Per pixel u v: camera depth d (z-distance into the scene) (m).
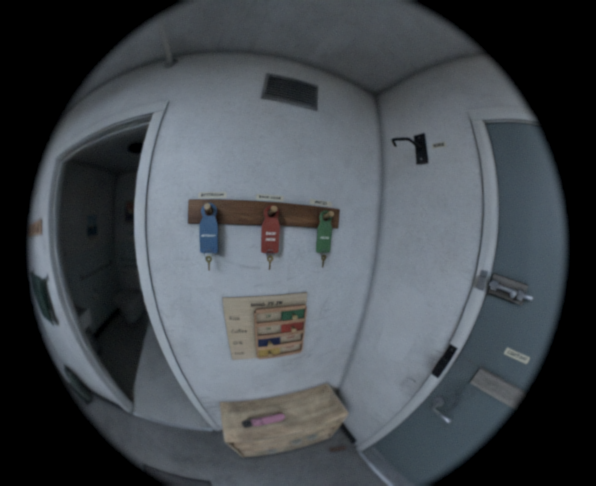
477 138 0.231
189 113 0.387
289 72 0.465
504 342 0.150
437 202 0.461
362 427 0.628
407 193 0.592
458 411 0.180
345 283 0.750
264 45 0.336
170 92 0.321
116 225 1.677
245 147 0.496
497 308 0.218
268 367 0.697
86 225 0.932
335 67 0.476
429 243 0.506
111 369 0.632
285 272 0.634
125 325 1.434
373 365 0.714
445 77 0.219
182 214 0.465
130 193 1.709
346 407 0.841
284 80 0.464
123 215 1.717
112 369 0.644
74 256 0.680
